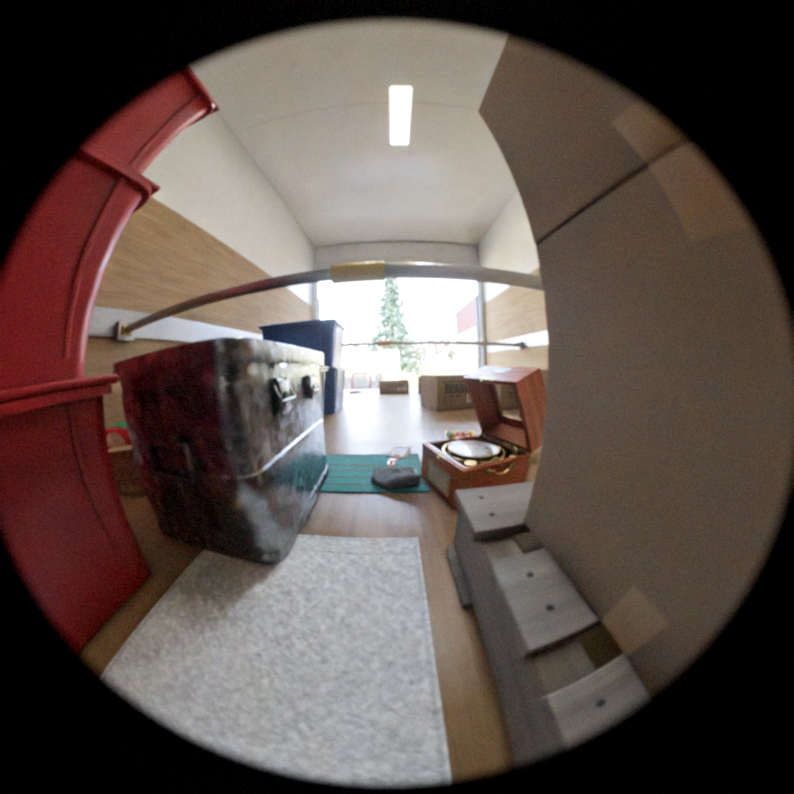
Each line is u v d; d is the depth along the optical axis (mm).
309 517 417
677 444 55
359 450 823
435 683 95
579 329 131
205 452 240
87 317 111
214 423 232
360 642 154
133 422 230
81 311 98
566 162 69
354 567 285
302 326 1386
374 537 364
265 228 1456
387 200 1804
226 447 240
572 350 143
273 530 279
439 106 527
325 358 1440
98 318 361
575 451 142
